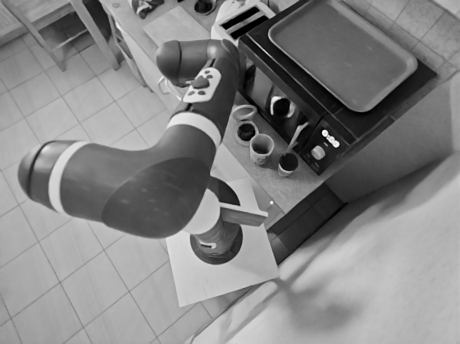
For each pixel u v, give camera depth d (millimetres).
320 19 838
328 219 1764
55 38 2375
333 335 467
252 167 984
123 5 1265
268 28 832
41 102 2150
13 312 1642
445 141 938
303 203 1857
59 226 1815
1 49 2335
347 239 974
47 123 2085
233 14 986
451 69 774
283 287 1051
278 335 651
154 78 1636
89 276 1707
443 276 389
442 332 305
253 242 1005
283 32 821
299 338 553
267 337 694
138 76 2055
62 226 1815
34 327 1613
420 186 877
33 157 306
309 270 986
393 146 1152
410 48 831
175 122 382
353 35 816
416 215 676
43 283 1695
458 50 732
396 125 1070
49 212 1848
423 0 727
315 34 818
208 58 566
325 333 493
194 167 332
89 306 1649
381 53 792
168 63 586
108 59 2119
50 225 1818
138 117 2096
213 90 432
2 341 1592
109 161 310
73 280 1700
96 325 1613
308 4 838
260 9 992
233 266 977
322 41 808
